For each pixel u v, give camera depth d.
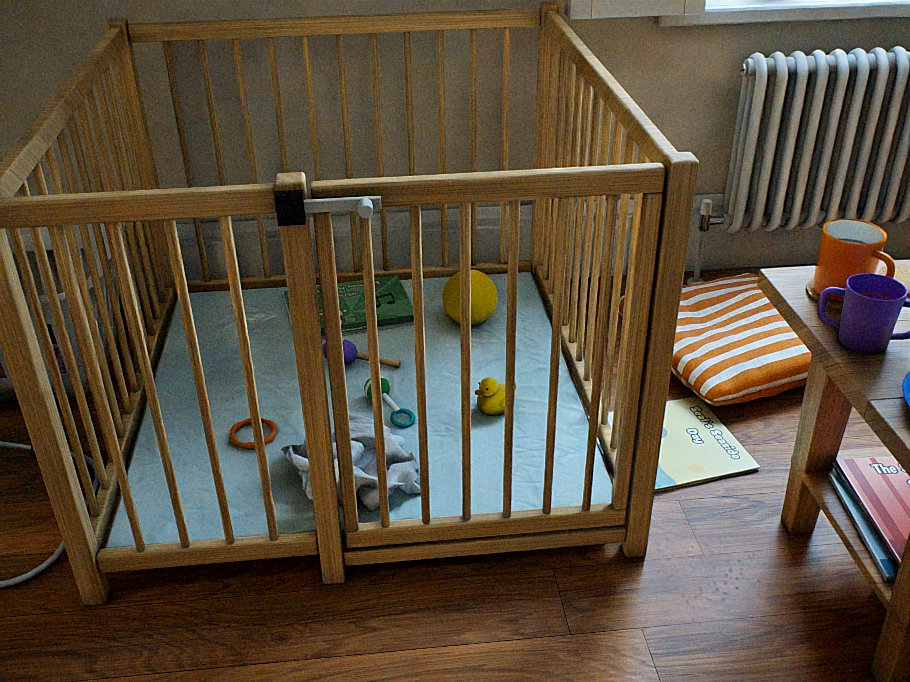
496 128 2.150
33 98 2.006
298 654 1.382
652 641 1.394
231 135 2.094
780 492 1.669
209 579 1.511
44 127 1.352
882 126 2.144
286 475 1.604
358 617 1.440
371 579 1.506
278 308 2.089
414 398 1.791
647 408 1.374
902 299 1.185
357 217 2.221
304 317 1.232
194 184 2.145
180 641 1.406
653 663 1.360
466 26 1.917
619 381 1.554
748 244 2.358
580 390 1.822
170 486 1.372
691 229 2.318
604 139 1.547
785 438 1.799
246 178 2.150
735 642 1.390
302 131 2.106
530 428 1.706
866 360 1.217
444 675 1.347
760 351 1.880
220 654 1.384
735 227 2.208
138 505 1.545
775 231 2.346
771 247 2.370
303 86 2.053
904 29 2.127
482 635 1.407
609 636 1.403
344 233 2.230
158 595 1.483
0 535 1.603
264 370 1.879
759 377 1.845
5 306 1.179
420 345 1.288
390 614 1.444
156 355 1.947
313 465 1.365
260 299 2.125
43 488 1.705
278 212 1.133
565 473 1.599
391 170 2.177
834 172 2.193
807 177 2.156
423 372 1.313
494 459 1.633
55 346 2.009
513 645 1.391
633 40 2.075
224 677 1.350
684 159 1.177
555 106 1.941
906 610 1.229
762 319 1.970
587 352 1.771
